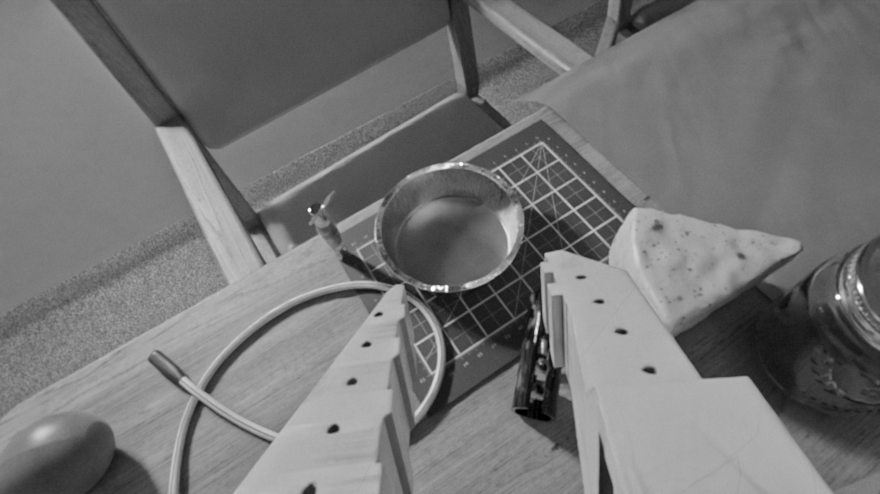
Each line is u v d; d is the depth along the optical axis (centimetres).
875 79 45.2
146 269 133.6
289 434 7.0
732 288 29.7
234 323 39.5
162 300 128.8
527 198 42.4
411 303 38.4
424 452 32.8
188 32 61.0
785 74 46.8
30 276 117.1
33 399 38.0
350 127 138.9
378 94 135.6
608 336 7.8
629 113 46.2
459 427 33.4
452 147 86.0
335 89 126.3
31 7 80.3
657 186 41.7
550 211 41.5
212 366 37.1
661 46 50.3
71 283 124.7
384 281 39.7
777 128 43.5
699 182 41.5
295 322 38.9
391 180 83.6
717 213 39.7
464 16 84.7
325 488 6.0
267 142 126.7
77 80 91.9
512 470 31.7
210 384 37.0
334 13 69.8
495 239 40.6
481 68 150.4
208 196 59.4
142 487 33.7
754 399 5.1
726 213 39.6
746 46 49.1
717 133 44.0
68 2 54.0
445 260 40.0
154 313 127.0
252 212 84.5
